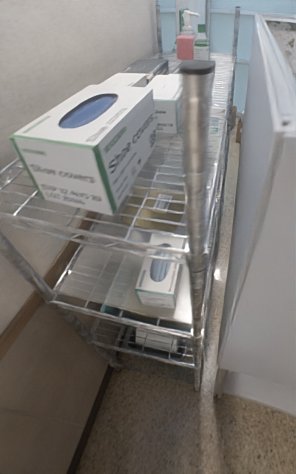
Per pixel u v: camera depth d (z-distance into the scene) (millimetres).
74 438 881
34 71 527
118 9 866
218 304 1410
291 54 1356
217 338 1253
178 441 968
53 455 780
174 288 571
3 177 476
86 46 711
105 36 809
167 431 986
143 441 969
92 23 722
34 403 648
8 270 508
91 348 904
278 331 391
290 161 181
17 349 559
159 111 543
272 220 222
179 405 1039
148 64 840
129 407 1034
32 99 532
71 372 789
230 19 2804
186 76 175
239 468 931
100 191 337
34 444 684
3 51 447
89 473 931
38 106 554
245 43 2893
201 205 255
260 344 449
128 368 1033
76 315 783
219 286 1508
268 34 585
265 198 216
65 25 605
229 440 972
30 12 495
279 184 196
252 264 273
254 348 472
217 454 949
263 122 270
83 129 333
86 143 303
